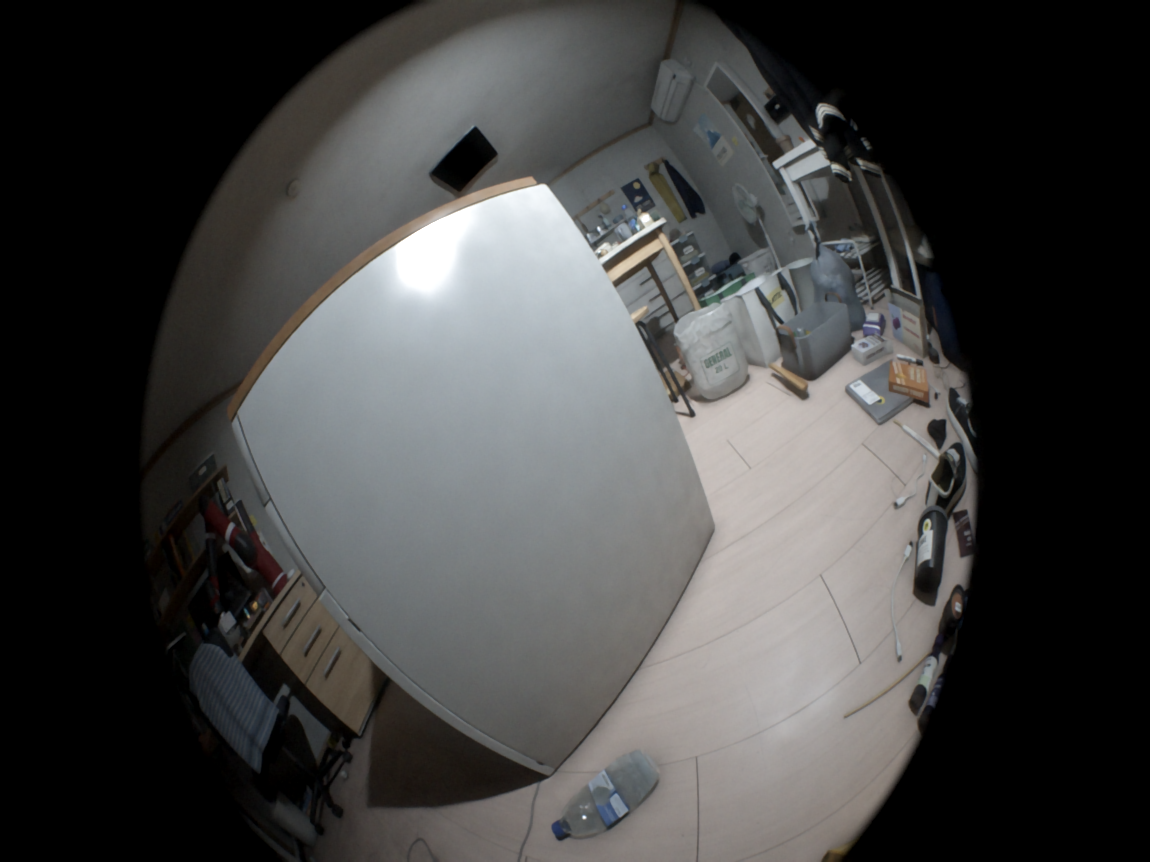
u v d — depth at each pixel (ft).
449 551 0.994
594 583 1.332
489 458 1.066
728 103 1.838
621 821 0.817
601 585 1.355
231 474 2.586
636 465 1.447
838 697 0.498
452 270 0.942
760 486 1.821
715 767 0.777
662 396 1.551
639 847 0.641
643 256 3.250
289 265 2.568
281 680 2.357
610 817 0.812
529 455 1.148
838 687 0.531
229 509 2.190
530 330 1.130
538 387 1.159
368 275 0.763
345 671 2.881
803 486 1.455
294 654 2.182
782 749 0.585
